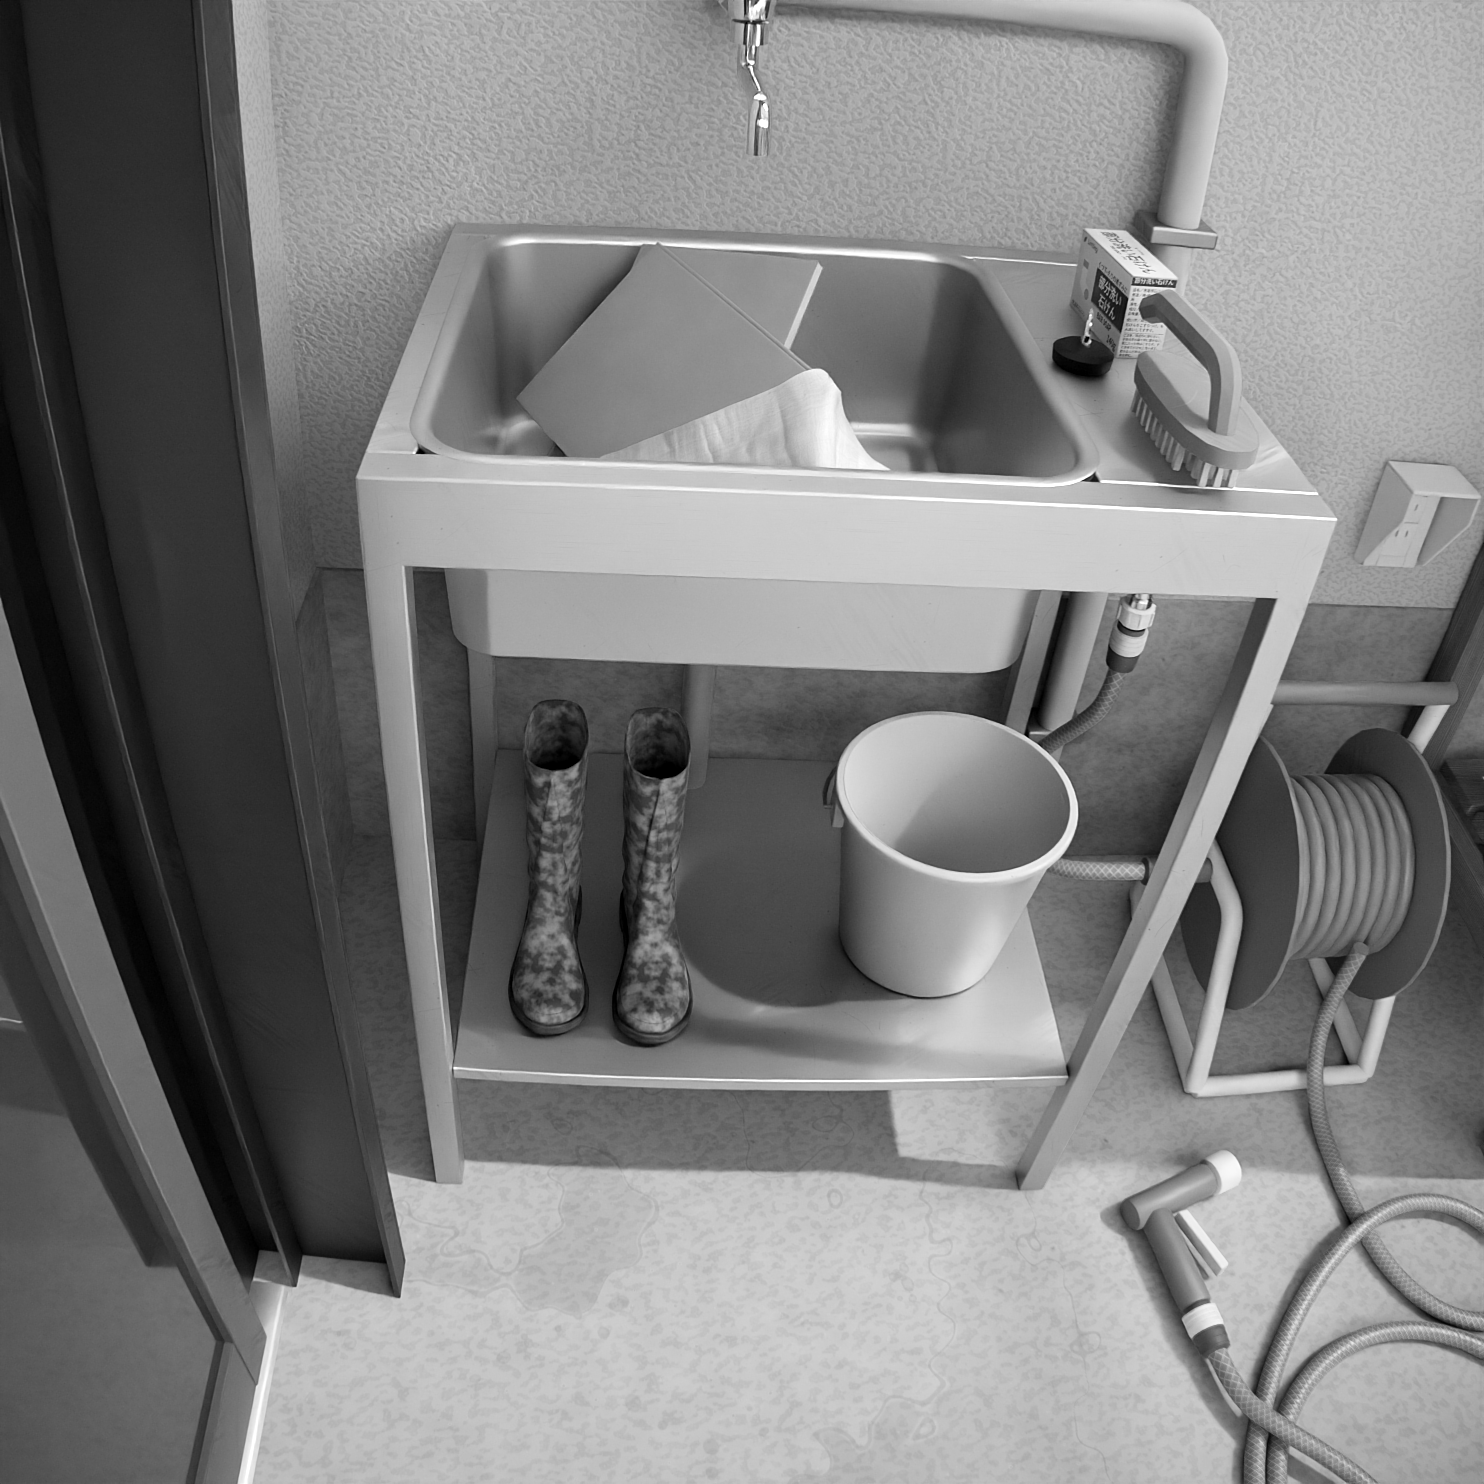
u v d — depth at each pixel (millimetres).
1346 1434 904
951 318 1065
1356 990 1223
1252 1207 1107
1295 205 1071
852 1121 1220
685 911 1215
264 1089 924
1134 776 1447
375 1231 1045
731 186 1097
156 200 550
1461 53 975
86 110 527
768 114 831
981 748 1165
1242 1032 1288
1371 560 1259
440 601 1344
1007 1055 1072
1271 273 1109
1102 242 915
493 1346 1018
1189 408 762
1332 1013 1183
